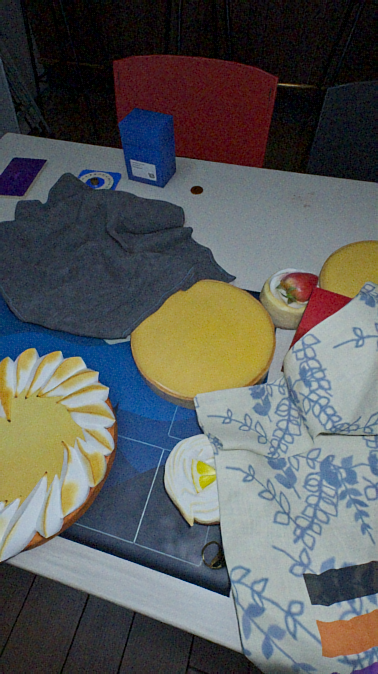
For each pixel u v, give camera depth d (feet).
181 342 1.400
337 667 0.858
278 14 6.299
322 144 2.646
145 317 1.442
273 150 6.728
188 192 2.102
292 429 1.259
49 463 1.182
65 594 3.016
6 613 2.962
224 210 2.000
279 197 2.051
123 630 2.876
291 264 1.753
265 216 1.961
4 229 1.736
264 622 0.920
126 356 1.476
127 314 1.501
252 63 6.967
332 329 1.116
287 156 6.601
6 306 1.644
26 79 7.841
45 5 7.196
